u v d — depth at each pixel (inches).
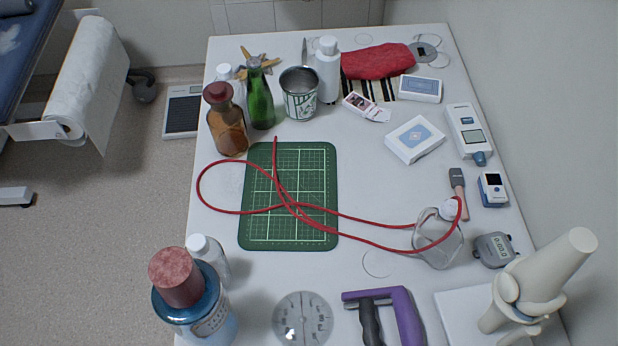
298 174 32.86
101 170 71.07
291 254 29.29
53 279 60.42
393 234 29.87
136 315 57.15
